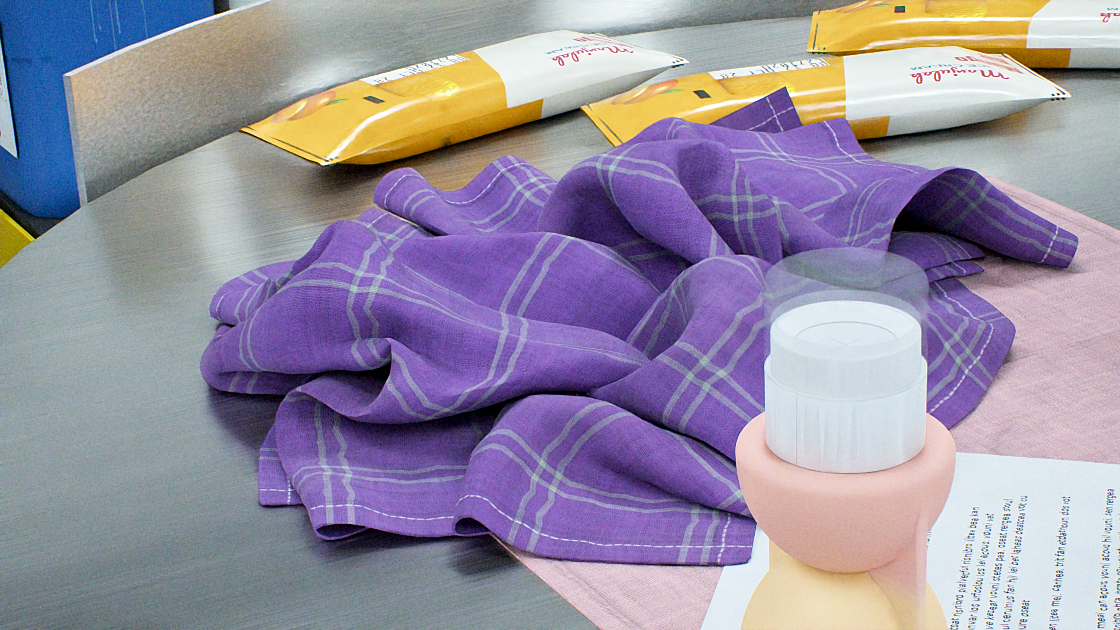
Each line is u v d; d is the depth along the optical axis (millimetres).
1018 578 633
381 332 724
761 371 692
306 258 751
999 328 767
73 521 693
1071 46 1050
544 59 1026
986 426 722
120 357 806
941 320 743
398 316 715
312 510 675
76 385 786
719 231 806
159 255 896
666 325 756
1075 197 909
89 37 2443
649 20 1162
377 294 717
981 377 745
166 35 1001
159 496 706
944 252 835
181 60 1012
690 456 679
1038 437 713
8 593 655
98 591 653
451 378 712
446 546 668
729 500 670
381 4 1090
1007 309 807
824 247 809
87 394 778
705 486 673
